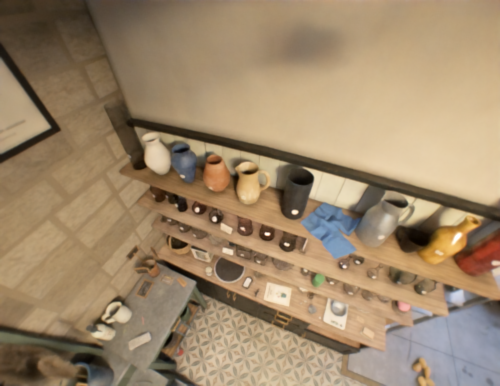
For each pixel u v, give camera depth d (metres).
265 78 0.784
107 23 0.860
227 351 2.037
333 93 0.724
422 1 0.475
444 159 0.713
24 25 0.678
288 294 1.642
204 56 0.811
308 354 2.011
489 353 1.937
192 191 1.115
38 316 1.017
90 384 1.140
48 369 0.795
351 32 0.580
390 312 1.216
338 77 0.681
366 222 0.842
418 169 0.781
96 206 1.194
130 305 1.598
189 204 1.445
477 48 0.489
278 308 1.574
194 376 1.886
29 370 0.926
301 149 0.947
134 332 1.466
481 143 0.628
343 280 1.084
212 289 2.009
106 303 1.469
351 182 0.915
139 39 0.860
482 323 2.135
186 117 1.080
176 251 1.809
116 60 0.987
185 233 1.631
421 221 0.898
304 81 0.736
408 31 0.526
